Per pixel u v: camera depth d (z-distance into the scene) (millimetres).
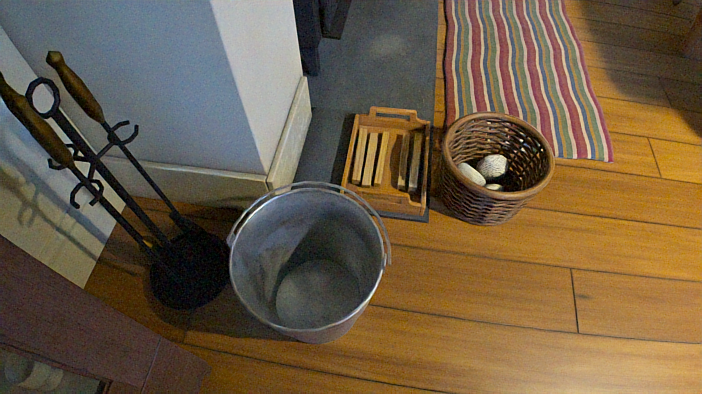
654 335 727
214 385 725
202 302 808
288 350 759
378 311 794
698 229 855
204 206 957
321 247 820
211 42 550
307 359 748
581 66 1182
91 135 809
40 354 305
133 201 623
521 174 910
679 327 730
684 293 770
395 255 862
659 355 704
